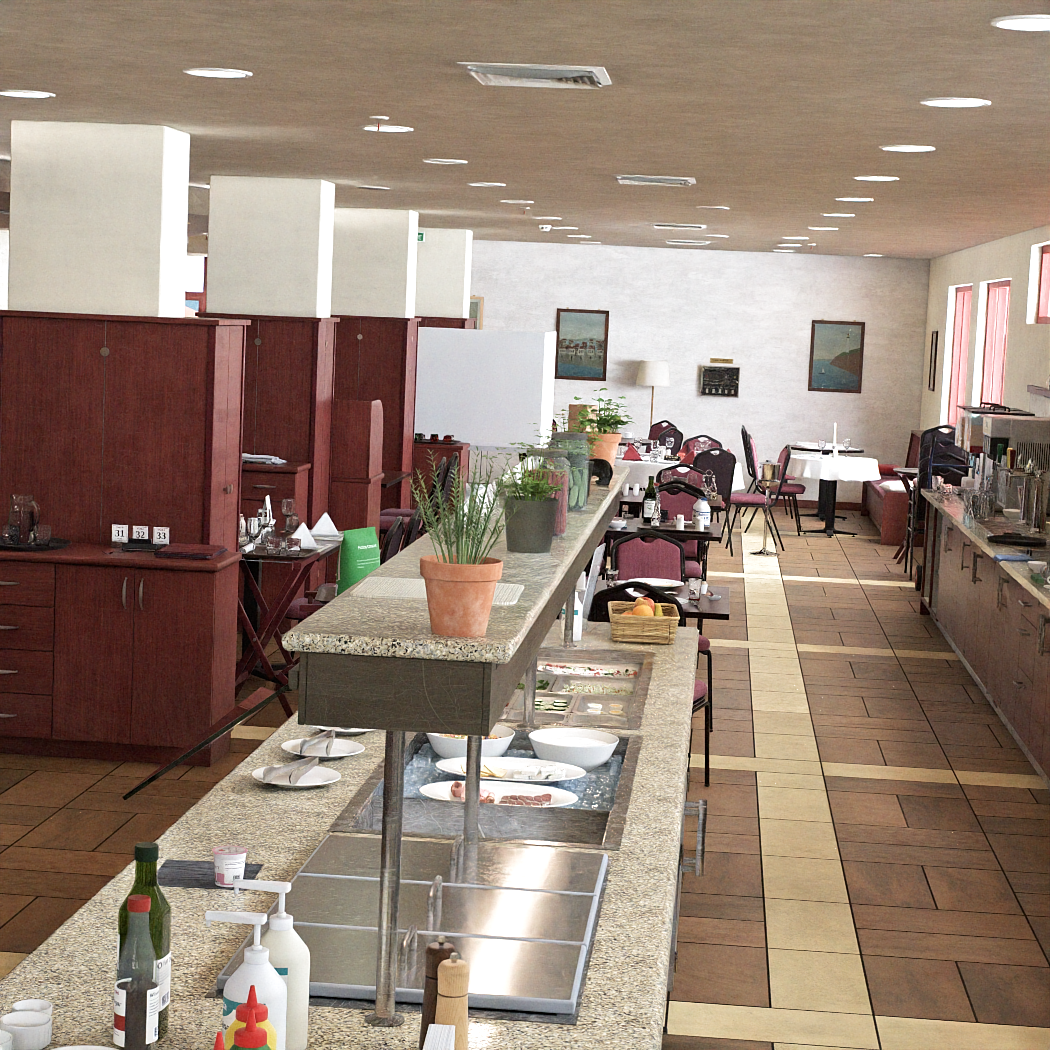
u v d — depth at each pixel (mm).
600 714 6223
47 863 7575
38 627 9195
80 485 9604
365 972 3543
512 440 18096
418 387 18117
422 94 7587
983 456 14559
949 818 8903
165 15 5744
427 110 8201
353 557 8907
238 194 13198
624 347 23534
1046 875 8035
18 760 9205
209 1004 3423
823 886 7738
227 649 9411
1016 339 15918
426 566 3324
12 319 9558
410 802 4939
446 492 16170
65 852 7734
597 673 7063
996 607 10797
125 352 9525
